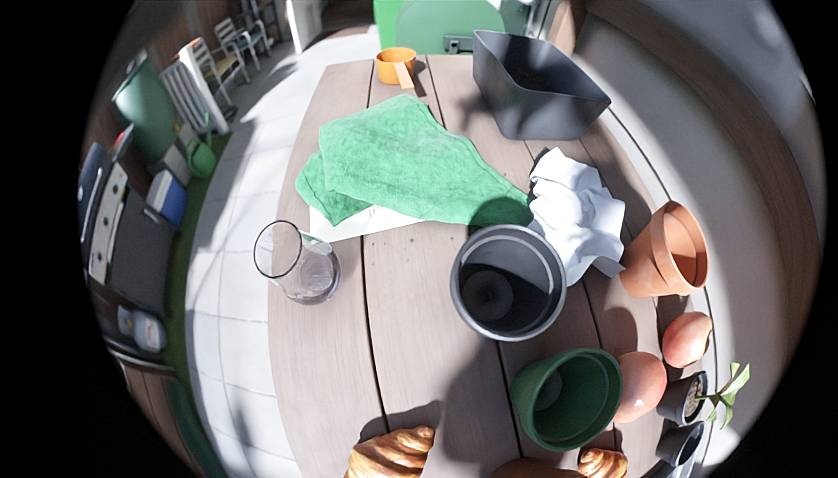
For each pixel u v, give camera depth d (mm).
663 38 202
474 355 190
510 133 330
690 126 233
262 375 652
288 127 1489
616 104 392
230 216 1051
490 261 218
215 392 466
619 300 227
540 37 589
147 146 575
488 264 222
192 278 776
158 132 648
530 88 402
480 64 364
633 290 221
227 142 1363
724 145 172
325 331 184
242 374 611
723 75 122
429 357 186
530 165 324
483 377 179
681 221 206
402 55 405
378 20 1479
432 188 266
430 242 248
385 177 253
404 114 315
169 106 713
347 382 161
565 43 434
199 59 1215
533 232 177
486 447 136
